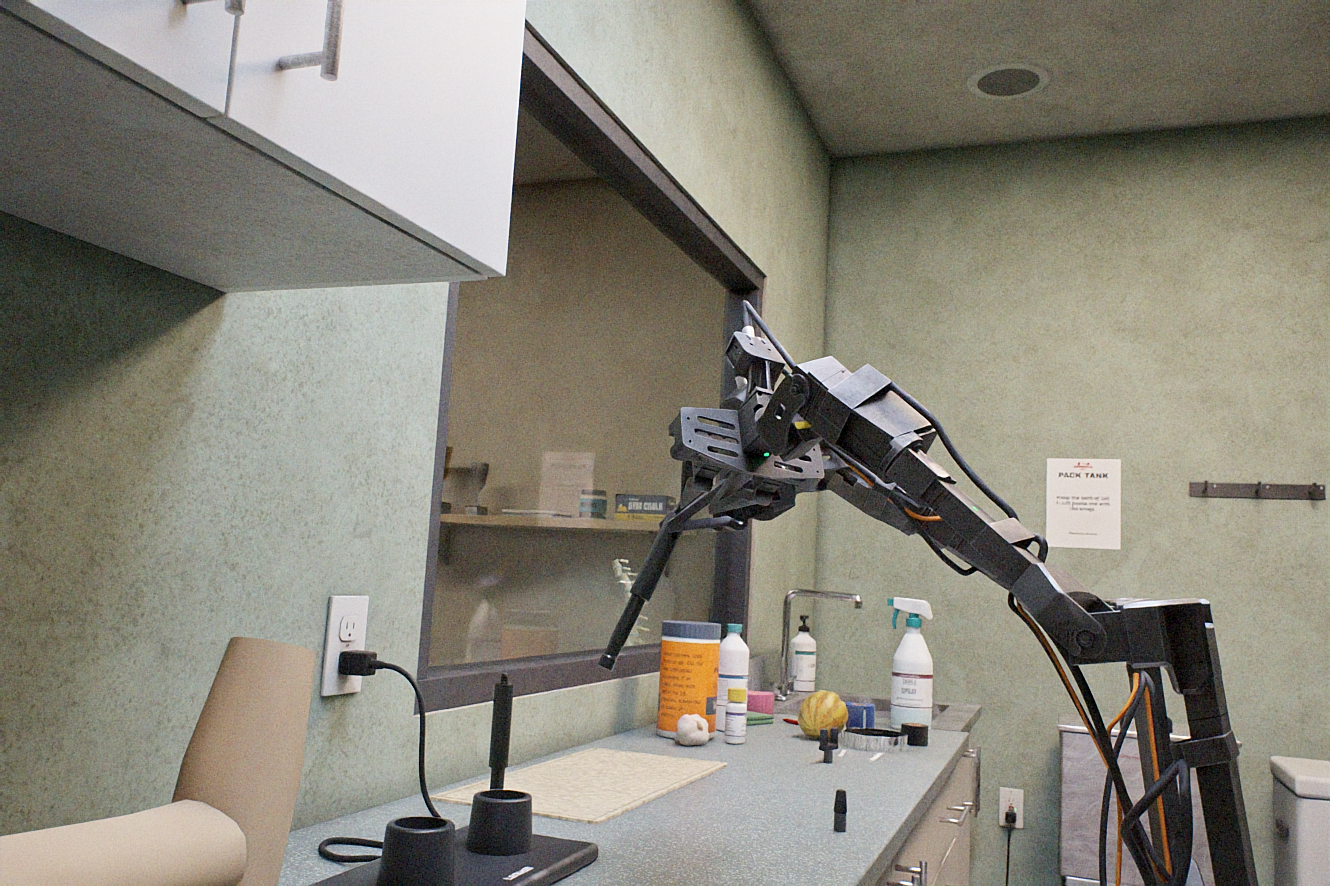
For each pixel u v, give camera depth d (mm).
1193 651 704
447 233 884
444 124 878
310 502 1211
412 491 1399
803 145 3407
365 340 1303
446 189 882
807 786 1614
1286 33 2819
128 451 976
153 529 1004
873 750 1991
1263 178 3312
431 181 861
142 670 993
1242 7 2708
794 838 1279
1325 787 2660
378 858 1053
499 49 961
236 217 841
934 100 3315
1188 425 3292
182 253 952
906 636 2364
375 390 1322
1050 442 3424
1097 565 3328
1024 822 3302
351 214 819
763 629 3013
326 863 1066
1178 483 3280
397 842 933
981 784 3359
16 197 822
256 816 717
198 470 1055
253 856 713
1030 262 3520
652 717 2214
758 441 956
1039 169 3550
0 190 808
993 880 3311
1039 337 3479
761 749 1946
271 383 1150
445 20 878
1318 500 3146
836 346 3708
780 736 2124
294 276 1009
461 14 901
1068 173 3516
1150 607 699
